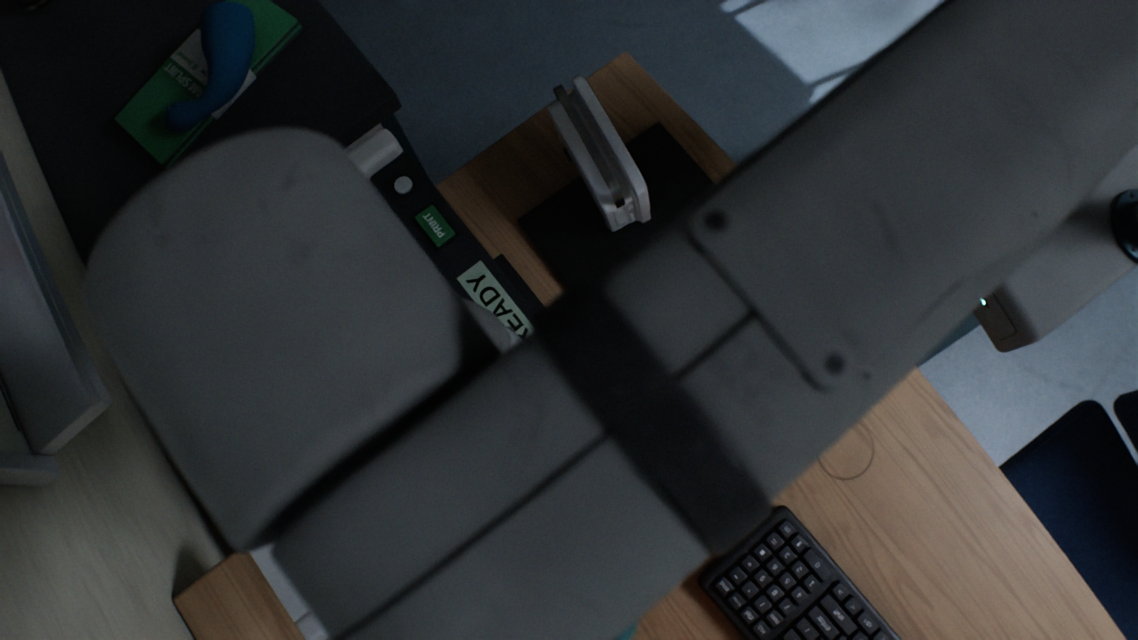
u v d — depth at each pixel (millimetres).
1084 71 130
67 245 717
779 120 1676
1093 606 701
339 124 740
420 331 140
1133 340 1470
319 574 131
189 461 134
